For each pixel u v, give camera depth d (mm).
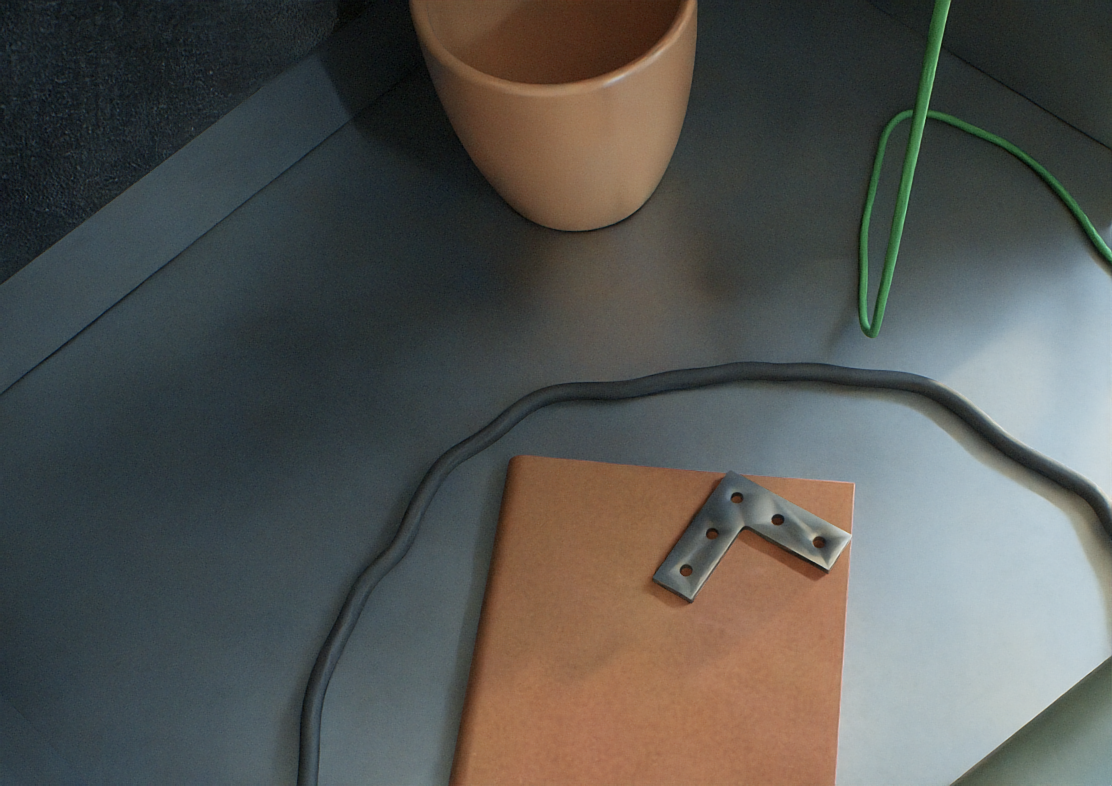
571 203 517
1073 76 545
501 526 486
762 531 476
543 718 453
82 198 472
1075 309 529
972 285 535
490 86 453
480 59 533
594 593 473
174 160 515
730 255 544
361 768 458
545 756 448
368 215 556
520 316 534
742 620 467
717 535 481
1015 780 317
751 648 463
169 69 465
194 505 501
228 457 510
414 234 552
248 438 513
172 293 542
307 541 494
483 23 525
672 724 452
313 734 456
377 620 480
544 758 448
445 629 478
